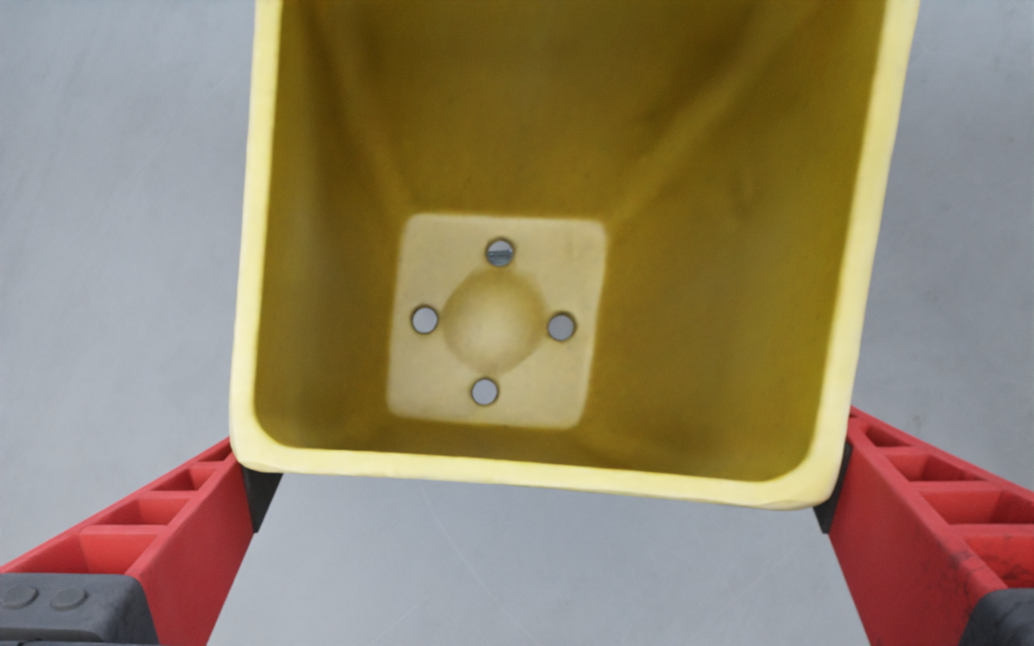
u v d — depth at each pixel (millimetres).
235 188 368
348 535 351
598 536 323
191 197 374
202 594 128
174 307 376
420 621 342
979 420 289
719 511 311
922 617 96
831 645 300
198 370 372
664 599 316
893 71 111
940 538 93
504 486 333
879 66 111
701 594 312
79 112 391
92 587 106
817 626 301
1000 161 289
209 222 372
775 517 306
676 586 315
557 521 327
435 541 341
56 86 395
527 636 330
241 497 143
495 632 333
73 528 123
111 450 383
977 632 84
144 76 382
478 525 336
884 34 110
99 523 125
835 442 118
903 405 295
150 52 382
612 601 321
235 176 369
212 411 369
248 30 368
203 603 128
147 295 379
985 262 289
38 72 398
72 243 391
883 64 111
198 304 372
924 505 100
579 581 325
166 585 115
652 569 317
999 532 93
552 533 328
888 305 297
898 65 110
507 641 332
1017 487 102
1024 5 288
